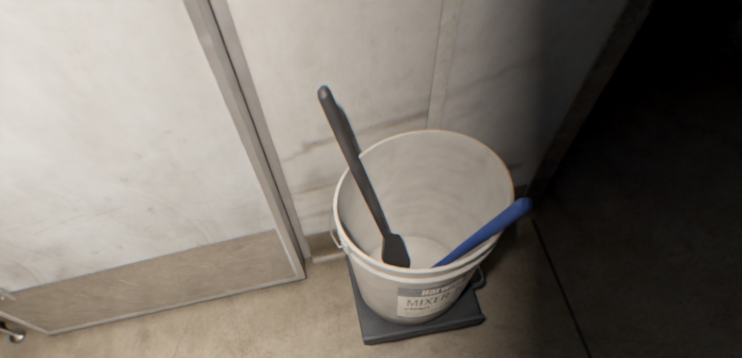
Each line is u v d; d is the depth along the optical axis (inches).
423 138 30.79
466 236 36.23
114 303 48.82
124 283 44.89
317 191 40.10
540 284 43.93
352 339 46.25
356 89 30.21
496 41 28.45
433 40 27.70
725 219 42.35
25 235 35.58
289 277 48.64
